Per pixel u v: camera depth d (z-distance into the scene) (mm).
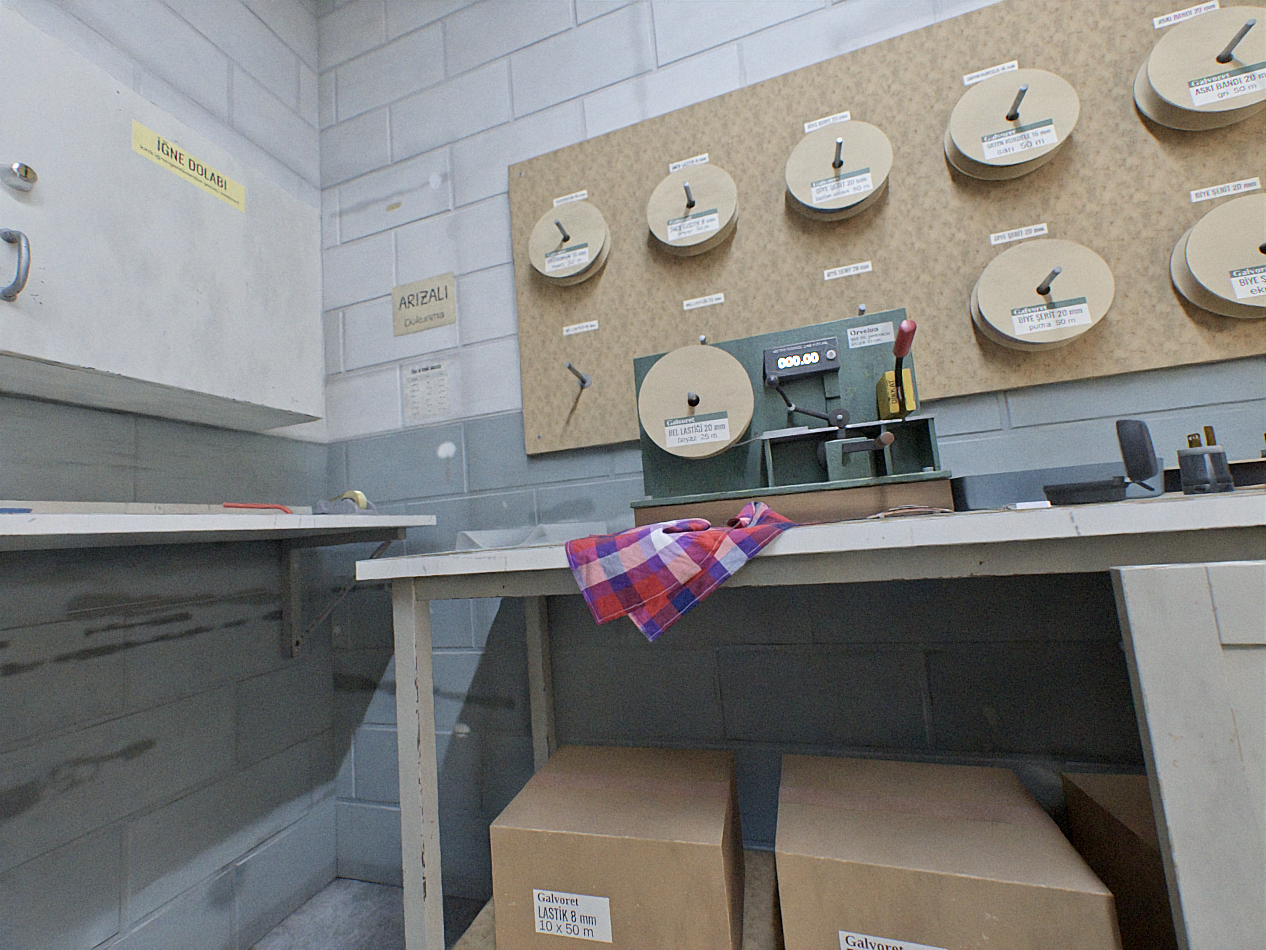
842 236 1066
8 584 856
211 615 1149
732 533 603
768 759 1060
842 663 1030
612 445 1219
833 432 821
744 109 1152
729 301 1131
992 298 930
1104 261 884
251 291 1087
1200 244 845
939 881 616
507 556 696
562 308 1259
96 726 942
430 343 1406
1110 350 910
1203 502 474
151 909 989
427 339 1410
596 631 1196
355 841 1362
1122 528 491
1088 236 933
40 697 876
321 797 1354
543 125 1344
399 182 1482
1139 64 928
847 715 1020
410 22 1514
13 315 735
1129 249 913
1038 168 965
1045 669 926
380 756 1357
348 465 1466
